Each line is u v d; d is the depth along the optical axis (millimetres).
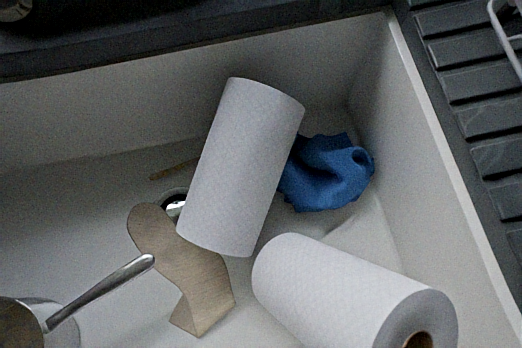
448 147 372
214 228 436
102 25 391
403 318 286
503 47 341
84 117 505
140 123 550
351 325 296
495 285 327
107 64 418
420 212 441
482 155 330
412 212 463
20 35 389
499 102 347
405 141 442
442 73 366
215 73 474
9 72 407
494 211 320
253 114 428
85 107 484
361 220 562
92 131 543
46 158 590
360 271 341
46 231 571
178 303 528
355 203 571
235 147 431
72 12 398
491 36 371
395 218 522
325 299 334
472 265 354
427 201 418
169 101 512
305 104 603
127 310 529
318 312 335
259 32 426
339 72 535
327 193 533
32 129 506
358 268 348
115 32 388
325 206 523
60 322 451
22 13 390
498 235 322
